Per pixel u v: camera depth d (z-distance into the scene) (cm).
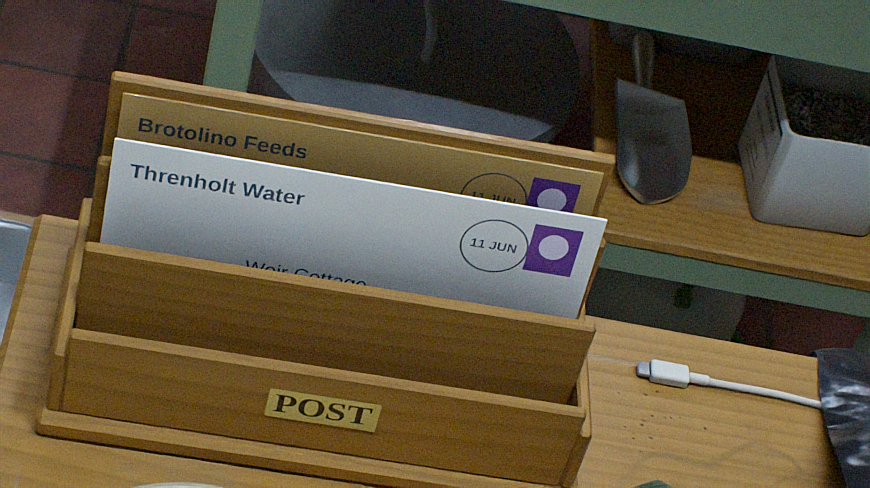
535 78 199.4
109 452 93.6
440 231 92.9
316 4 200.3
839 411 102.8
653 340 105.5
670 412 102.1
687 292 209.7
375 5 200.4
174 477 93.3
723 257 190.0
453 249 93.5
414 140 93.9
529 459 94.4
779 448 101.8
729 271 191.5
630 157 195.2
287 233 93.0
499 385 95.7
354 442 93.9
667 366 103.4
